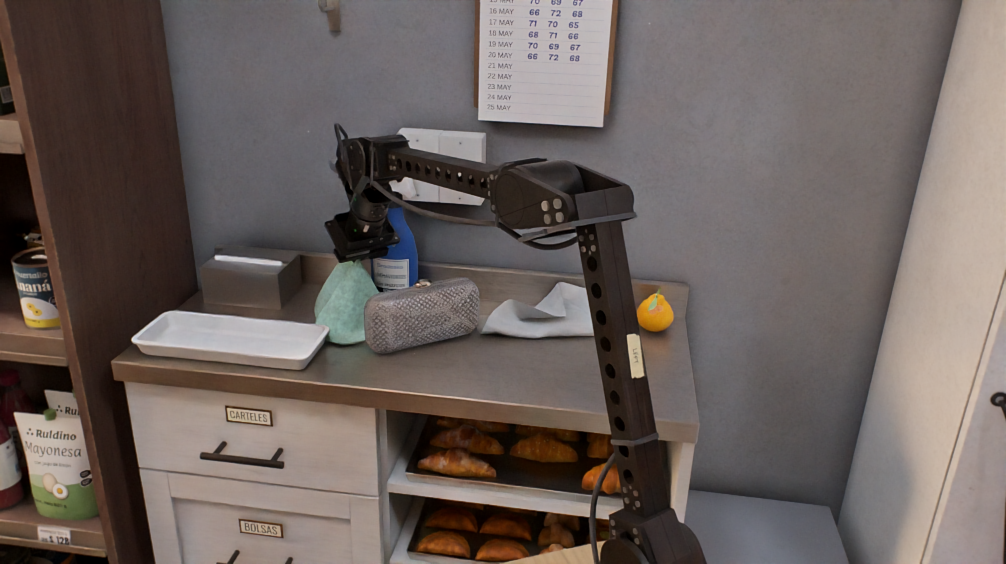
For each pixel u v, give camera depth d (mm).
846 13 1233
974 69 1138
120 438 1384
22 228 1601
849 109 1285
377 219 1241
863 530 1427
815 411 1495
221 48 1410
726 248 1403
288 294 1459
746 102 1305
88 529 1405
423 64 1365
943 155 1218
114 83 1286
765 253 1396
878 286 1387
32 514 1437
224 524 1378
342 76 1395
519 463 1338
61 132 1174
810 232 1370
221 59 1418
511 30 1296
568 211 753
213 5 1383
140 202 1383
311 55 1389
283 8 1366
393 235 1294
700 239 1405
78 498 1410
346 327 1340
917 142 1288
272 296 1423
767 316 1439
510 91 1334
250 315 1407
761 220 1375
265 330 1325
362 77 1390
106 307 1314
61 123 1172
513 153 1399
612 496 1265
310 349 1236
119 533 1407
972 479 1096
